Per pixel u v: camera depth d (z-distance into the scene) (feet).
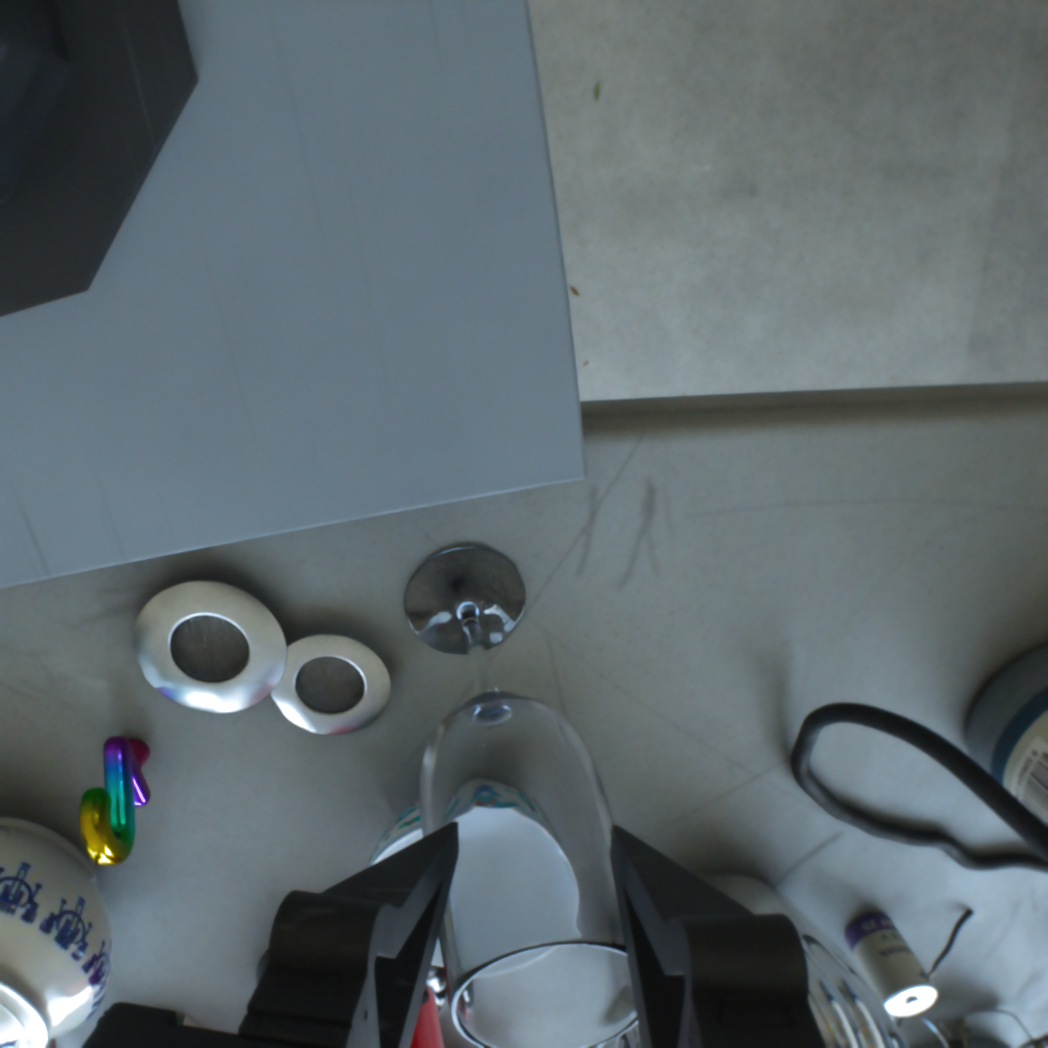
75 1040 1.914
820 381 3.291
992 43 2.576
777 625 1.210
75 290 0.892
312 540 1.192
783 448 1.071
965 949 1.582
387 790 1.418
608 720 1.318
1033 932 1.548
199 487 1.036
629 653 1.252
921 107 2.717
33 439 1.016
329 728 1.310
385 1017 0.535
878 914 1.518
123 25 0.751
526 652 1.263
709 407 1.110
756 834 1.430
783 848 1.446
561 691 1.295
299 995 0.433
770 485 1.099
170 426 0.998
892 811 1.388
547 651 1.259
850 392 1.106
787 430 1.060
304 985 0.442
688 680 1.270
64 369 0.968
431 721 1.339
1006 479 1.062
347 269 0.893
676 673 1.265
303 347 0.940
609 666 1.266
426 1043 1.427
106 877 1.584
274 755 1.395
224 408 0.983
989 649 1.205
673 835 1.440
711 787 1.378
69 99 0.789
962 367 3.195
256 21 0.768
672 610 1.210
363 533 1.182
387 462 1.004
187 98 0.804
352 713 1.291
